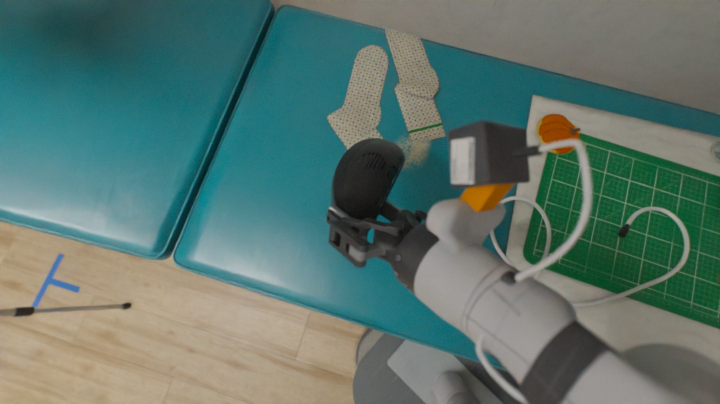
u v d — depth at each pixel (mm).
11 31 541
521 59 724
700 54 586
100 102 563
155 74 594
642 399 139
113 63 577
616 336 530
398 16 707
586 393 157
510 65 649
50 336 1139
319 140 607
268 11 677
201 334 1142
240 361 1123
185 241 569
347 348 1133
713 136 608
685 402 134
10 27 541
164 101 592
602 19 576
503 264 237
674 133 609
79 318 1152
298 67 642
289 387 1105
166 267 1192
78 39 567
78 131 549
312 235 567
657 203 577
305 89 630
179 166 585
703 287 545
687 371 157
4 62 534
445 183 591
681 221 570
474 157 208
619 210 574
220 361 1123
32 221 519
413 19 703
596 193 580
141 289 1175
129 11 595
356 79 633
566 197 579
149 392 1101
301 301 550
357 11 728
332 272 554
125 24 590
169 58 604
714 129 615
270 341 1137
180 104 599
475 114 621
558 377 167
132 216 555
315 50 650
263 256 560
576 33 619
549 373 172
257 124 616
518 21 630
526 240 561
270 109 622
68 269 1190
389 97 626
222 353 1128
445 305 237
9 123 523
